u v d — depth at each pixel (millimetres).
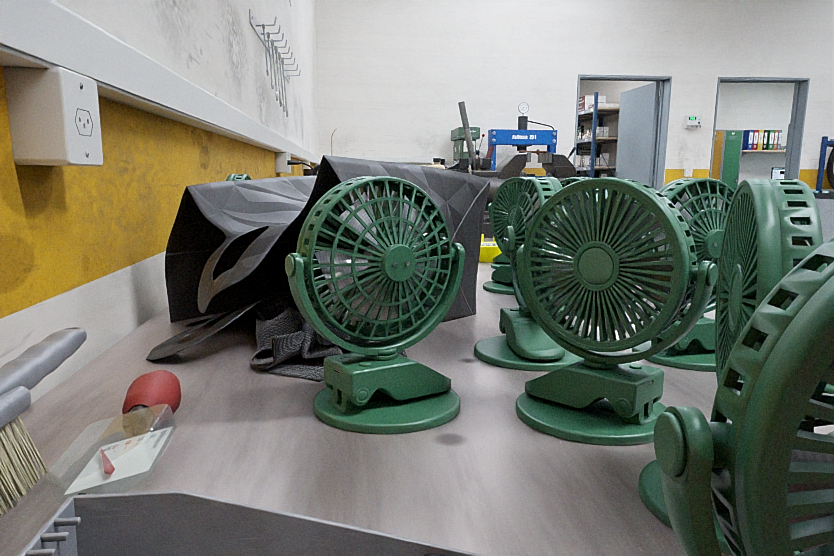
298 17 3965
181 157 1140
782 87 10597
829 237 4837
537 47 6560
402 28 6393
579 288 532
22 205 588
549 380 552
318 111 6441
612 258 508
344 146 6524
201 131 1297
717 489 177
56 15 572
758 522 157
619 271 506
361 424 514
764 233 326
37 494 416
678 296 476
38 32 538
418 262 588
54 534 284
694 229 718
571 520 388
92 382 636
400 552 338
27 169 598
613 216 504
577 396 535
